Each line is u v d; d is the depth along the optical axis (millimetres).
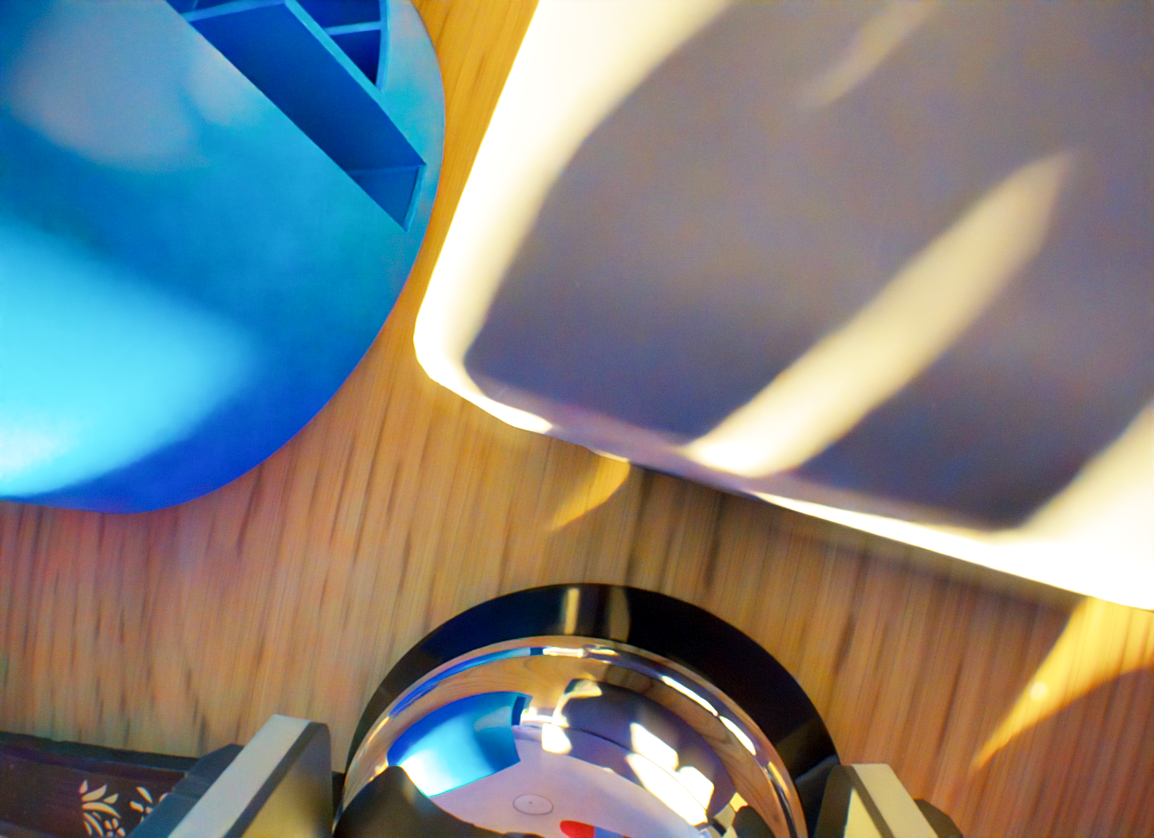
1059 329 67
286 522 155
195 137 91
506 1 163
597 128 78
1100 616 122
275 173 108
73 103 73
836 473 69
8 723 163
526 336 76
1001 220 70
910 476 67
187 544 159
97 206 83
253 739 95
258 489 157
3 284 78
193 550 158
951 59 73
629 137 77
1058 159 69
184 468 139
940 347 68
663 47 78
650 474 142
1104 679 120
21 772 150
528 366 76
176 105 86
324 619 150
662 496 141
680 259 74
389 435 153
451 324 78
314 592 151
